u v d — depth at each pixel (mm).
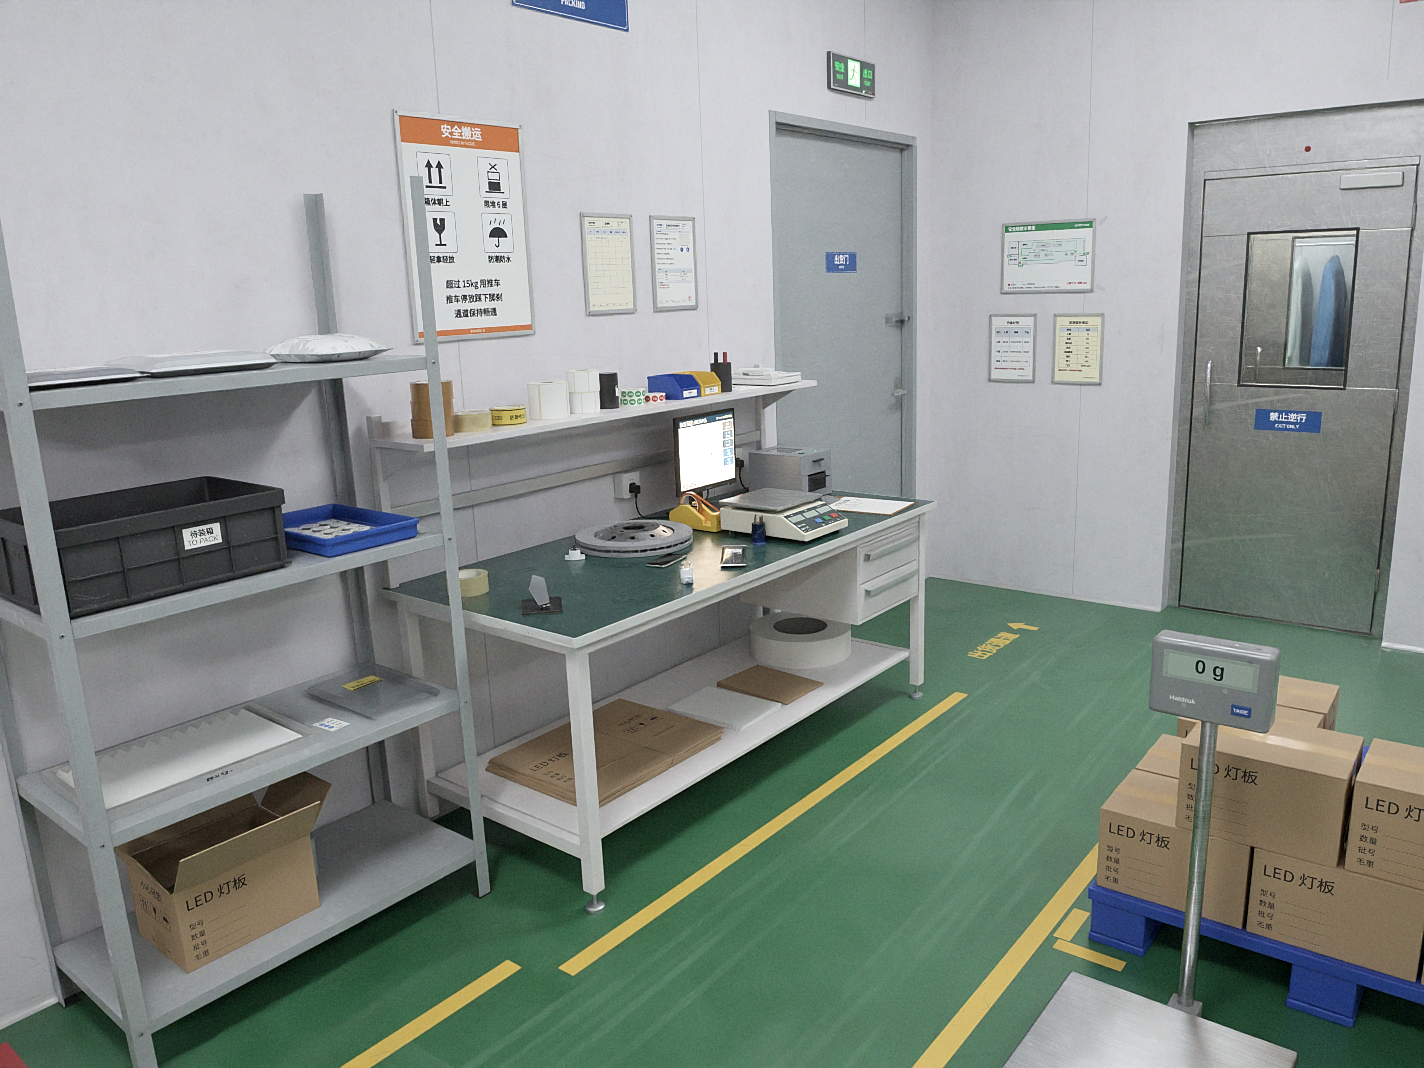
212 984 2179
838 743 3575
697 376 3683
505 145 3083
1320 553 4451
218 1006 2321
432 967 2443
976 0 4798
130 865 2261
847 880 2748
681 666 3847
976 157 4950
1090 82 4560
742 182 3976
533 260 3224
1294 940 2171
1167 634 2009
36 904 2284
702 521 3440
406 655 2937
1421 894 2000
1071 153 4673
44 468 2225
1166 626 4624
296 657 2748
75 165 2202
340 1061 2142
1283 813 2141
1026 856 2827
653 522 3440
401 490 2945
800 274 4432
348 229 2724
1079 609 4907
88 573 1920
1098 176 4621
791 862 2845
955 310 5174
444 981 2391
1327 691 2986
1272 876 2174
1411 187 3988
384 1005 2313
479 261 3059
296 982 2400
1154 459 4715
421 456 2985
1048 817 3027
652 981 2370
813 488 3888
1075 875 2725
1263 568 4608
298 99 2575
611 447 3586
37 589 1847
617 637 2589
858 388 4901
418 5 2805
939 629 4702
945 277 5172
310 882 2428
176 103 2349
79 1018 2287
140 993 2043
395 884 2543
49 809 2086
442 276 2965
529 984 2373
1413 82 3835
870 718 3770
